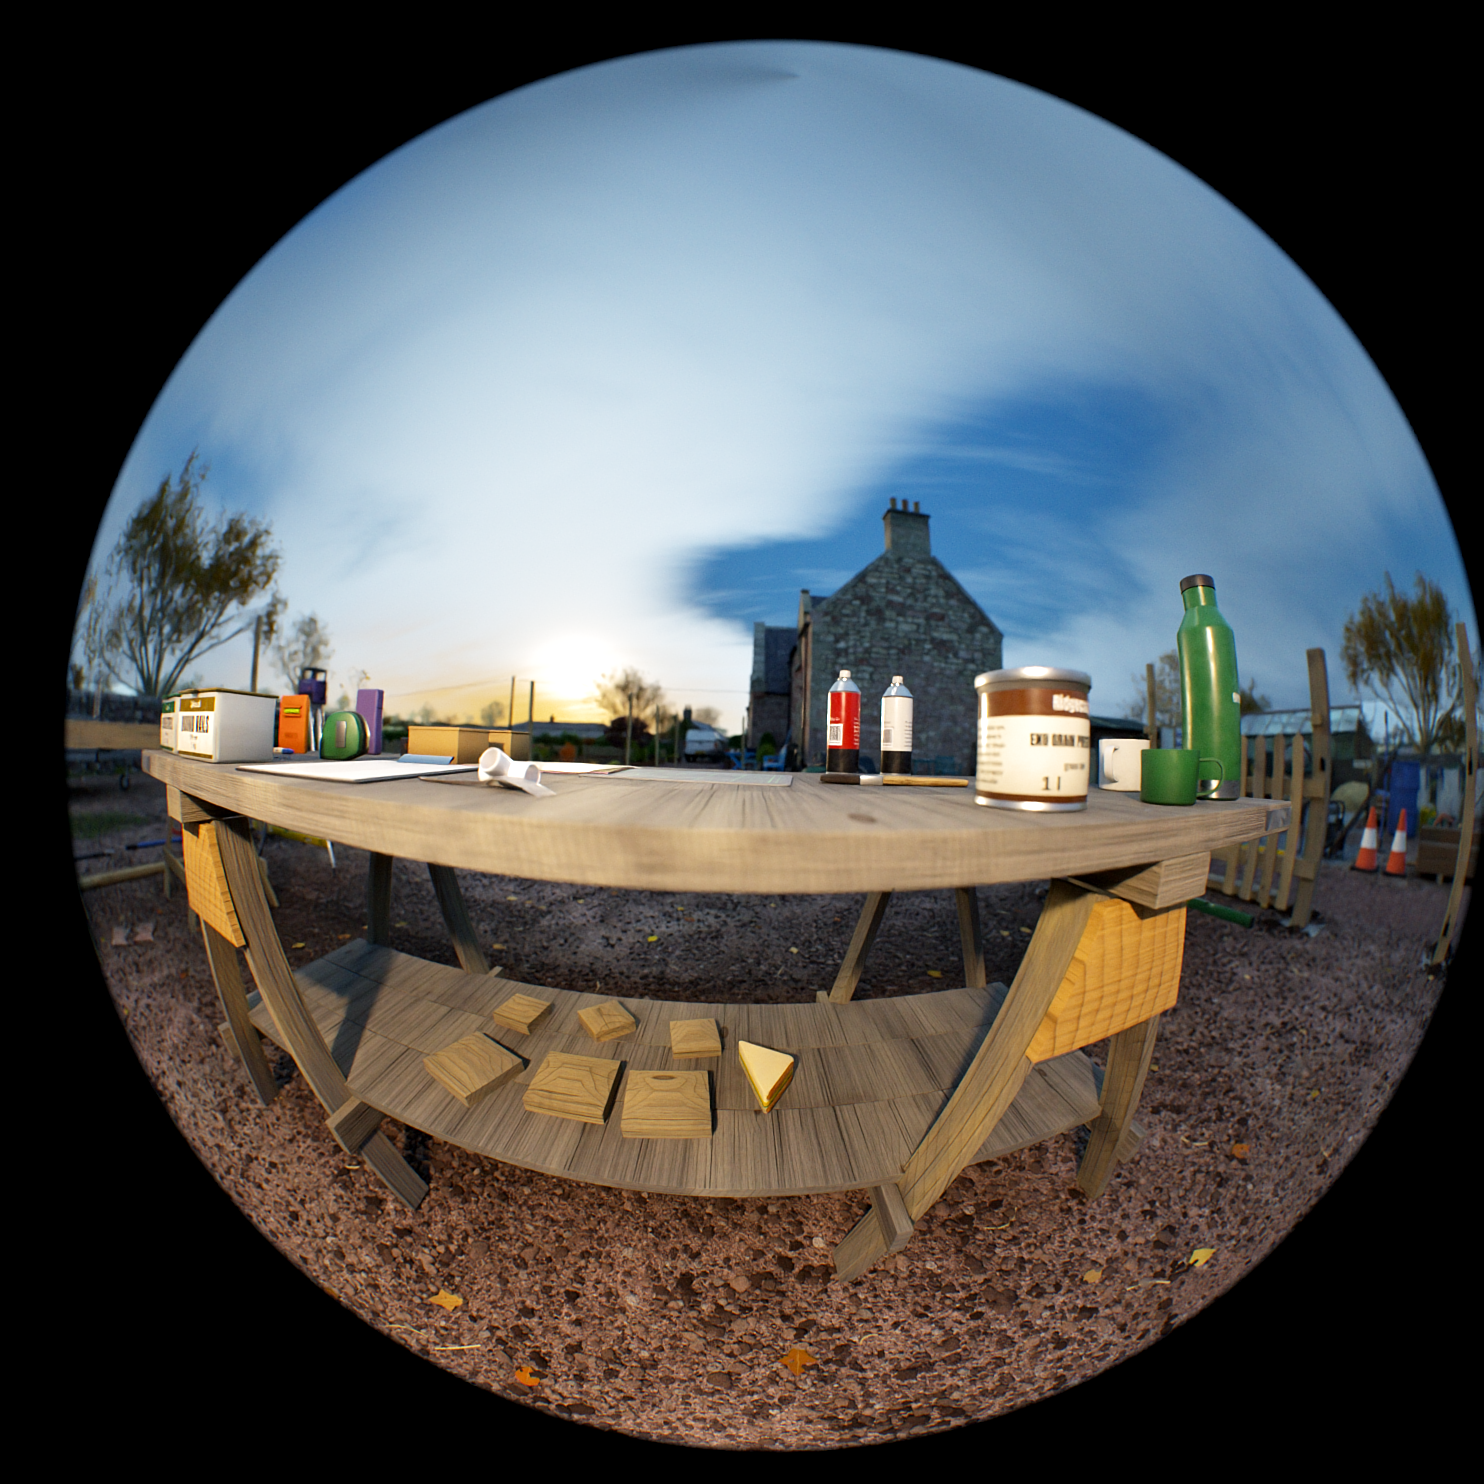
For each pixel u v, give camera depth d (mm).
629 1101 452
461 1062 426
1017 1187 424
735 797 386
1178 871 259
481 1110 374
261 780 197
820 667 12598
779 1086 509
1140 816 269
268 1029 271
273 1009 231
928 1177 316
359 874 1620
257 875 290
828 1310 232
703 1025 656
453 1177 351
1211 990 827
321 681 1605
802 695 14246
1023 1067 304
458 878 1921
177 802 169
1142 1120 469
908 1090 519
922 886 238
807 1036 681
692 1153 391
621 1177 329
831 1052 632
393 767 409
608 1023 633
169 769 166
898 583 12849
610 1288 237
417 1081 375
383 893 746
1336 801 1589
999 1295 194
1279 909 1129
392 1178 246
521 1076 473
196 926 478
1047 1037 288
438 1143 416
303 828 201
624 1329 161
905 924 1822
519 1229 302
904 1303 228
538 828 220
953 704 12937
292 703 528
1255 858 1271
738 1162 382
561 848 221
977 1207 400
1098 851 250
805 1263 332
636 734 16539
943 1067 566
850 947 853
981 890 2256
